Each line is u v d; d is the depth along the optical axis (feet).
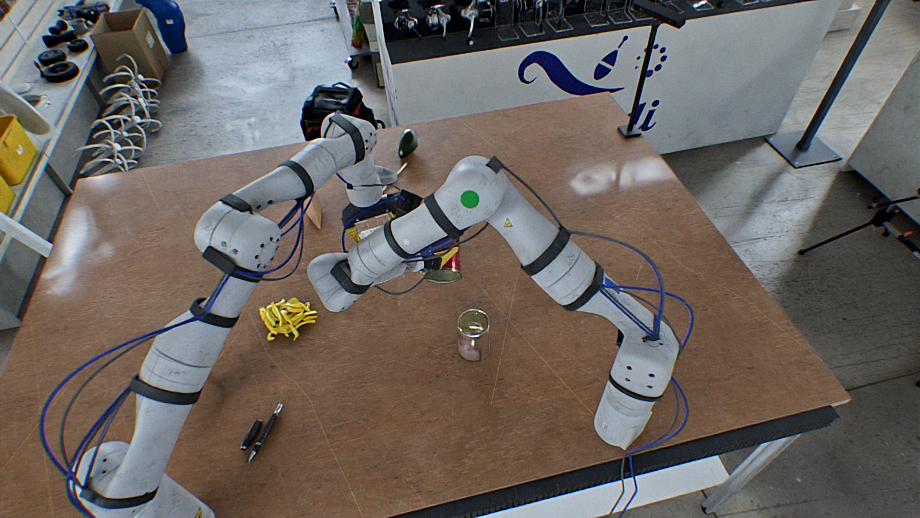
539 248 2.773
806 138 9.895
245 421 3.839
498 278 4.629
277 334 4.332
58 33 12.376
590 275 2.776
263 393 3.982
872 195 9.224
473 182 2.558
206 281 4.742
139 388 2.510
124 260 4.954
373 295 4.560
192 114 11.803
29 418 3.923
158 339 2.551
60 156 10.188
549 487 3.459
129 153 10.925
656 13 4.905
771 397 3.798
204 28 14.661
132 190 5.630
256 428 3.752
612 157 5.673
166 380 2.513
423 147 5.924
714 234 4.872
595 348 4.124
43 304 4.641
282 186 2.869
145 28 12.438
